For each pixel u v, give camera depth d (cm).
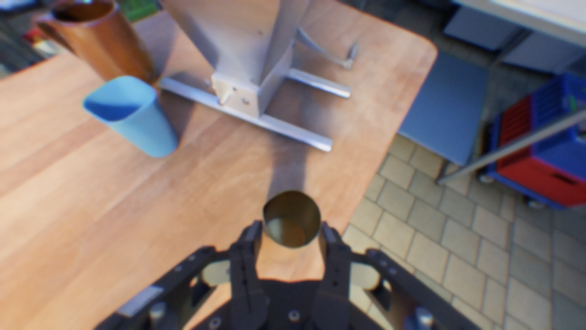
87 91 34.9
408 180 129.5
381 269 9.8
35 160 28.2
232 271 8.7
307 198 15.9
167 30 45.1
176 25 46.3
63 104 33.2
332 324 6.0
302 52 45.2
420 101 133.1
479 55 207.7
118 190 27.1
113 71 29.9
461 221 119.0
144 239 24.6
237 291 7.6
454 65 156.2
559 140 94.1
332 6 56.7
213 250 11.2
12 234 23.7
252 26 18.8
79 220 25.0
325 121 36.0
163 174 28.8
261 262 24.4
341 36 49.7
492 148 130.8
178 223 25.8
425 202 123.2
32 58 134.7
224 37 21.7
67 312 20.7
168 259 23.7
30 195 25.9
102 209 25.8
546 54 184.7
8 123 30.7
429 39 214.9
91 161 28.8
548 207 128.3
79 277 22.2
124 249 23.9
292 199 18.1
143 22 45.8
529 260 111.2
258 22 18.1
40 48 118.2
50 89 34.4
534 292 103.6
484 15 192.0
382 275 9.7
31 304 20.8
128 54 29.5
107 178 27.8
